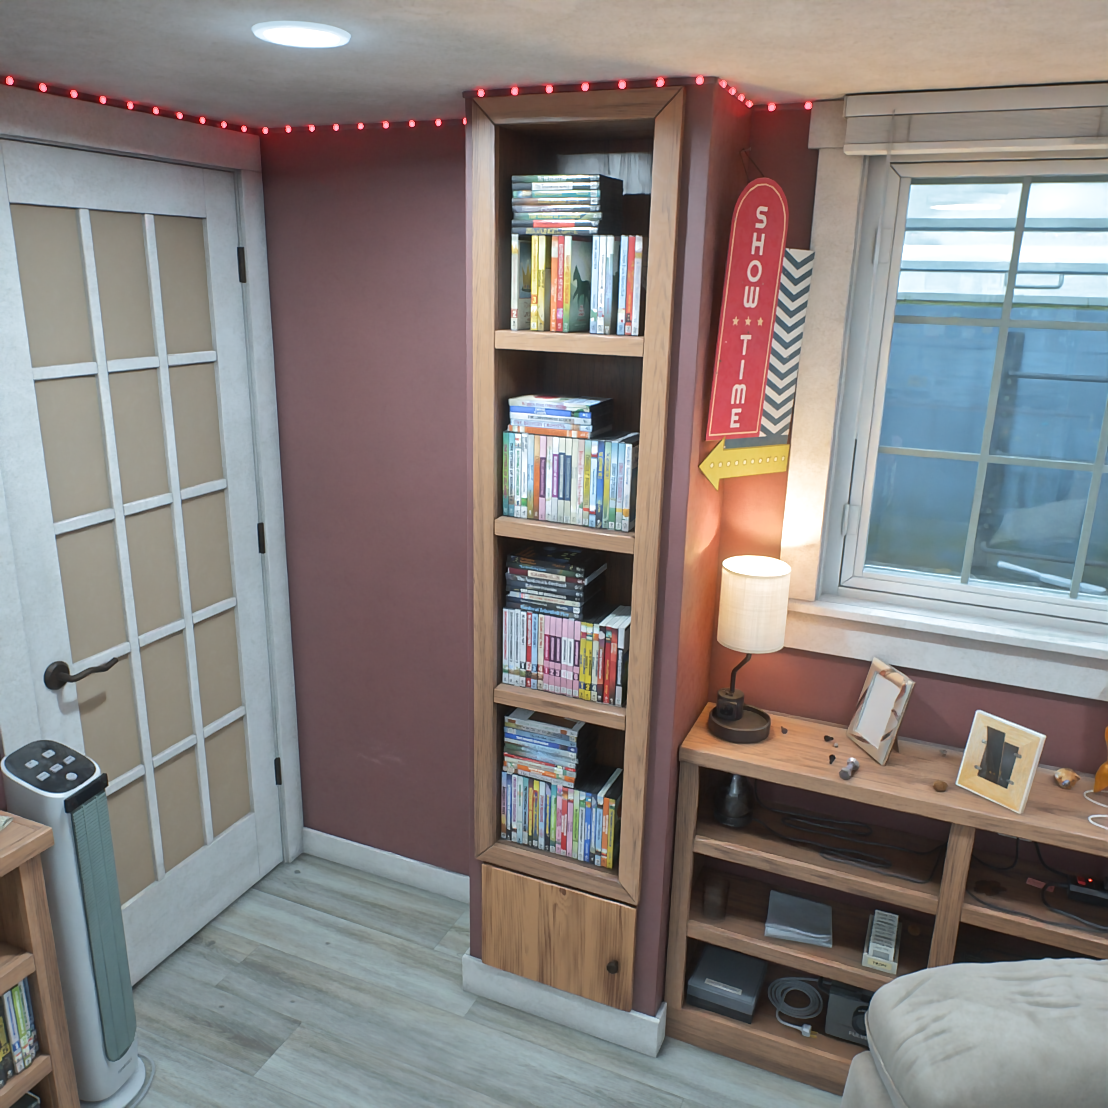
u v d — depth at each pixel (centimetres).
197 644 251.1
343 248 241.0
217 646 258.3
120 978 205.0
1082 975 159.3
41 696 206.7
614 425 215.2
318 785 294.2
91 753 223.4
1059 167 179.9
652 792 209.0
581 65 159.5
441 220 228.0
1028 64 151.7
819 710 221.5
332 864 297.3
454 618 256.9
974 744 192.0
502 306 195.5
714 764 205.9
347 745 284.9
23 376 192.5
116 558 222.5
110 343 212.8
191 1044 227.7
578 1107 212.8
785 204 185.1
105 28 141.1
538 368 216.2
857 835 217.3
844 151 181.6
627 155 198.4
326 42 144.5
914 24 129.3
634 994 225.7
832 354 198.0
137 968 244.7
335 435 257.1
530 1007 238.3
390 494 254.8
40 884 176.7
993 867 205.6
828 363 198.8
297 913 274.5
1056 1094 145.6
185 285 230.7
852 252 191.8
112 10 130.9
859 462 208.9
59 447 204.2
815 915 223.1
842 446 209.1
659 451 185.9
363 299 242.5
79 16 134.5
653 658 199.8
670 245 174.6
